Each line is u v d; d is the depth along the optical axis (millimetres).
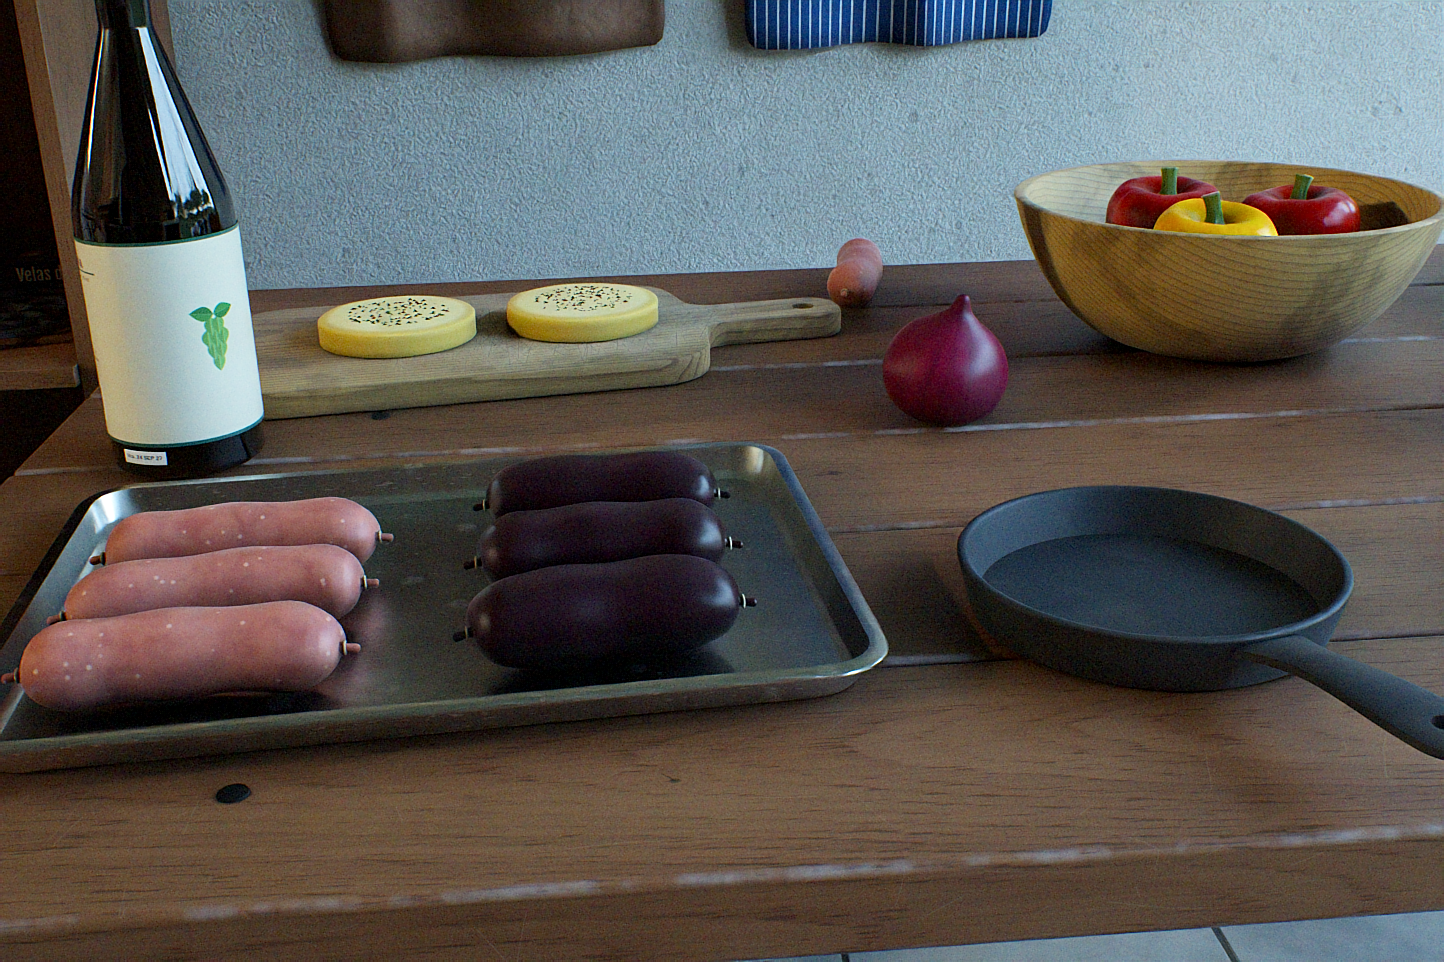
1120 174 1150
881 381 992
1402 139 1791
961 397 879
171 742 564
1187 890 515
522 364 979
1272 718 584
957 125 1741
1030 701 600
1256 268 915
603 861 507
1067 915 514
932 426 908
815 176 1748
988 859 505
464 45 1655
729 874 500
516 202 1730
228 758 572
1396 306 1138
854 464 850
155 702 608
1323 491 799
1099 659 603
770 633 654
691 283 1250
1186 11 1717
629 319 1030
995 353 889
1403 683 540
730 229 1761
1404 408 927
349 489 803
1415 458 842
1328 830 515
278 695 612
